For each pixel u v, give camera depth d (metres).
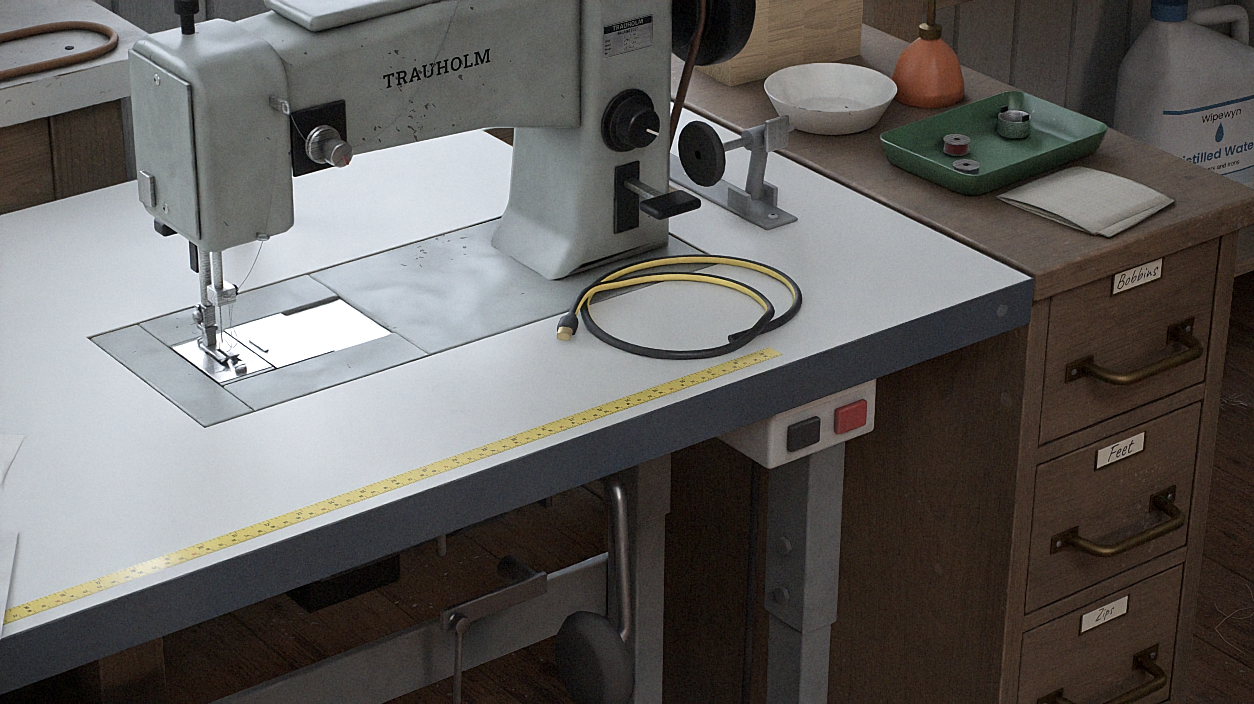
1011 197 2.402
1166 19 3.666
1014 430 2.374
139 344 2.156
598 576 2.745
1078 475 2.438
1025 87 3.852
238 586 1.887
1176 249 2.381
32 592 1.836
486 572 3.365
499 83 2.153
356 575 2.576
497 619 2.683
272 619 3.269
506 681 3.158
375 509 1.936
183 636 3.235
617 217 2.264
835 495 2.457
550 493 2.032
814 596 2.489
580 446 2.033
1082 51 3.897
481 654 2.687
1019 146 2.513
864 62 2.700
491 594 2.537
